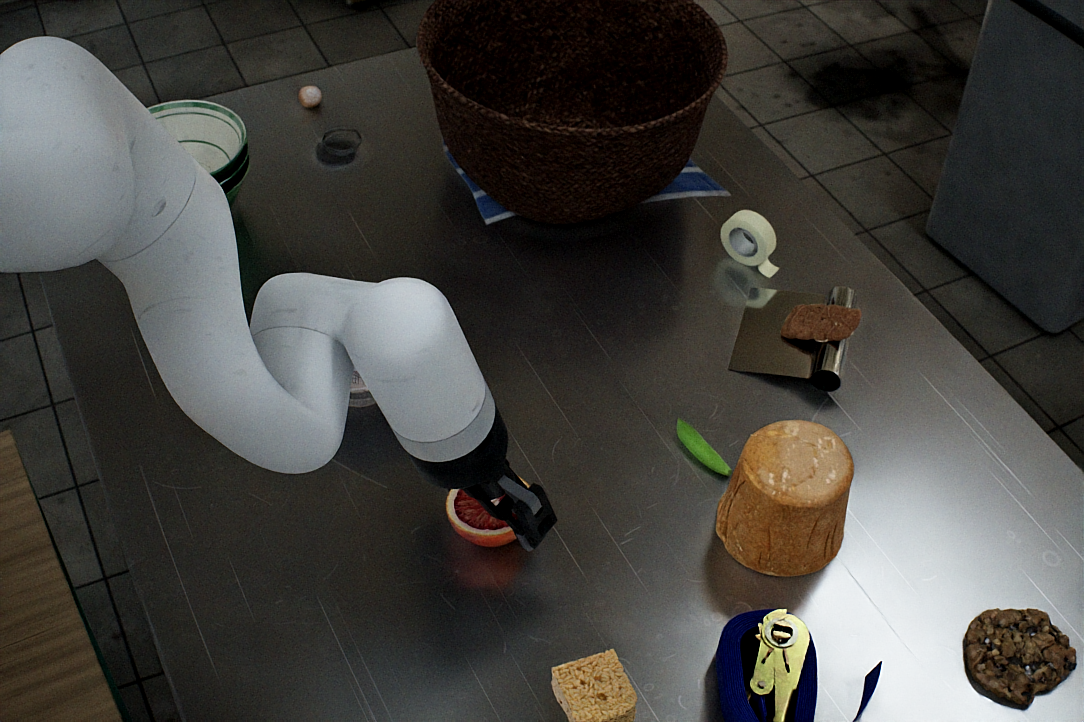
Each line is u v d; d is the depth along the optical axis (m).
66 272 1.273
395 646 0.995
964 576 1.083
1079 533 1.124
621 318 1.286
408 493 1.107
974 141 2.485
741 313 1.303
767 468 1.037
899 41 3.282
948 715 0.982
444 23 1.399
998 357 2.459
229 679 0.958
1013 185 2.439
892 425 1.206
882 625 1.042
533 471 1.136
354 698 0.957
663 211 1.412
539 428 1.173
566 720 0.959
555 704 0.969
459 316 1.271
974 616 1.053
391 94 1.538
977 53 2.398
